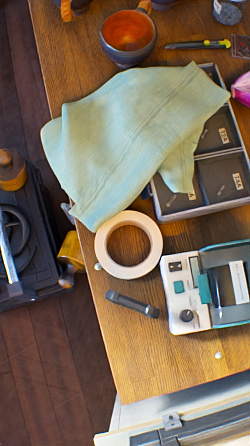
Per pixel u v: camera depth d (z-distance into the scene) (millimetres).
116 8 818
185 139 693
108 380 1511
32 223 1291
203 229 716
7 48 1820
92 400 1494
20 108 1749
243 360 668
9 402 1488
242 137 753
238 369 665
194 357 670
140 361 668
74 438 1461
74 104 723
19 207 1302
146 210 723
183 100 702
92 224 682
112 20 733
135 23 750
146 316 684
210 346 673
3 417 1475
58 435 1463
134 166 685
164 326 681
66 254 1236
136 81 704
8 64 1800
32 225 1289
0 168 1214
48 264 1263
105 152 709
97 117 724
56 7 819
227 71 784
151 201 726
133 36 771
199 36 802
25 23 1851
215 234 714
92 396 1497
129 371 665
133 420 722
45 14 815
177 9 818
